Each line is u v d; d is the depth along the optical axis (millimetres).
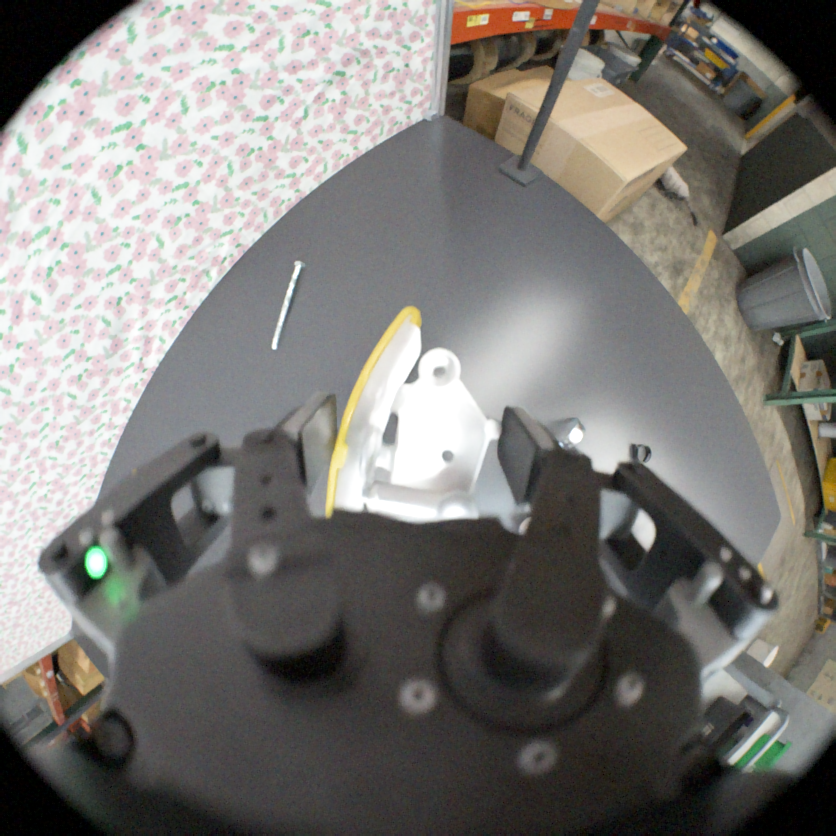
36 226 82
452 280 423
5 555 161
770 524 436
